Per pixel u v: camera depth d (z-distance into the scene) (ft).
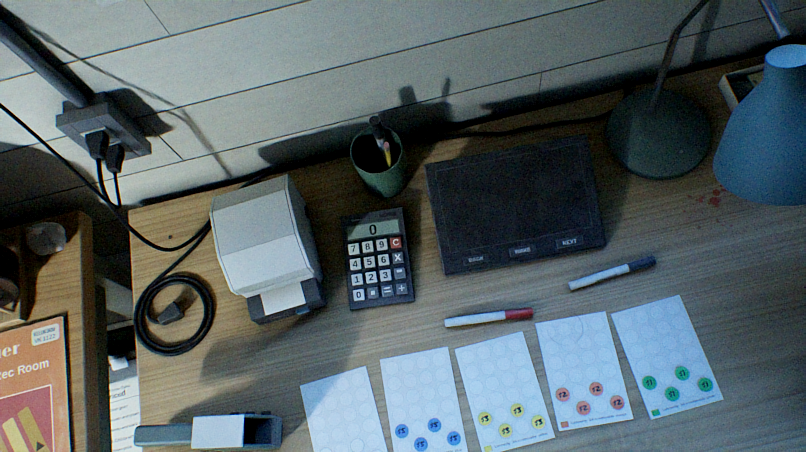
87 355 3.299
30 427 3.166
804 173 2.280
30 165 3.179
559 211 3.212
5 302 3.296
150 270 3.527
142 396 3.298
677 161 3.285
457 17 2.800
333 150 3.644
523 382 3.081
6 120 2.825
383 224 3.370
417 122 3.547
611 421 2.974
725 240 3.184
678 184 3.309
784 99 2.236
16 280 3.396
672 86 3.495
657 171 3.295
